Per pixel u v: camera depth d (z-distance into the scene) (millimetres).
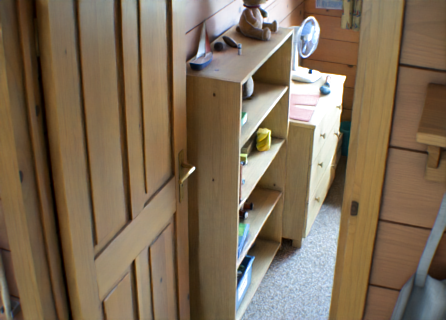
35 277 1867
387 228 1422
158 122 2386
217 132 2790
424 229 1392
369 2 1217
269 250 3816
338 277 1504
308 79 4084
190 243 3095
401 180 1362
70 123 1830
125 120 2144
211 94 2724
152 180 2426
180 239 2774
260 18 3168
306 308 3461
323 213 4289
